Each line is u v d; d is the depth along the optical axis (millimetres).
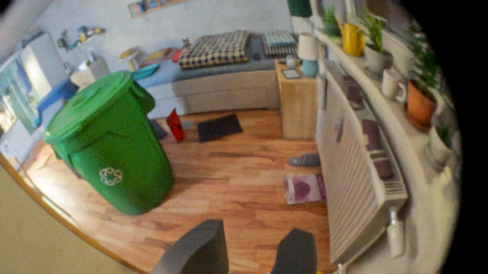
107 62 2797
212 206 1381
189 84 1871
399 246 288
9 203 232
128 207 1392
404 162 392
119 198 1304
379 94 382
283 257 100
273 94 1765
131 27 2291
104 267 469
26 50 1974
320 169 1331
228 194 1411
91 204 1689
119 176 1173
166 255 114
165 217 1415
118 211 1556
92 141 941
